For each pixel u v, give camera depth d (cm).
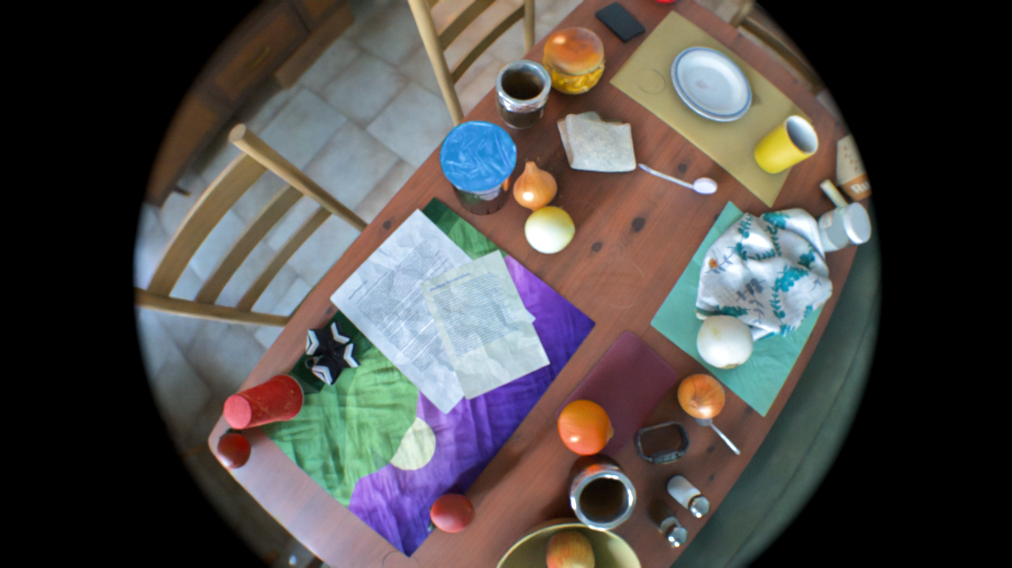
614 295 54.9
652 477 51.0
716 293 52.7
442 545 49.2
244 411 40.9
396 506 49.8
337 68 142.9
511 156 45.0
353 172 135.9
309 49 136.2
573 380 53.0
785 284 53.5
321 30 134.5
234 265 60.1
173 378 123.0
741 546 46.8
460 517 43.9
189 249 49.6
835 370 53.2
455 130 45.3
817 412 51.6
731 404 52.7
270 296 128.6
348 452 50.8
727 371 53.3
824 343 59.7
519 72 52.8
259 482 49.8
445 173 44.5
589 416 45.1
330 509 49.6
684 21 62.6
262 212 58.1
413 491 50.3
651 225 56.6
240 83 116.7
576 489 42.4
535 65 50.6
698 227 56.7
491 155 45.0
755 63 61.9
